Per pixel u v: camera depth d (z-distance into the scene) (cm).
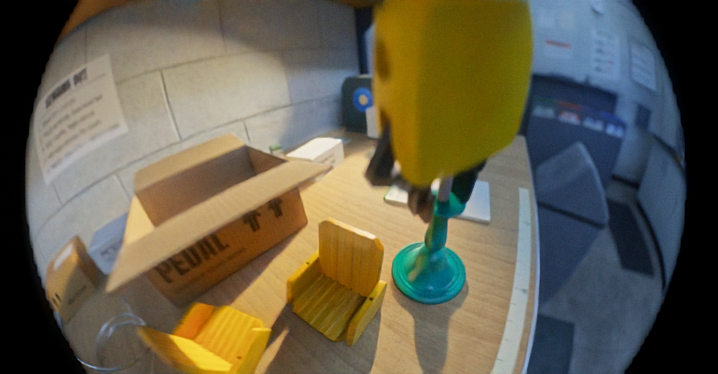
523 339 15.3
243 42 51.8
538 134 192.0
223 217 16.9
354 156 63.4
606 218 50.0
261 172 42.6
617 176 157.8
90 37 16.4
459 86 8.2
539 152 198.9
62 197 19.7
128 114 33.0
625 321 41.7
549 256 74.5
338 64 85.7
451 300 21.8
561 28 142.9
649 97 82.4
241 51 52.4
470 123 10.0
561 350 55.7
